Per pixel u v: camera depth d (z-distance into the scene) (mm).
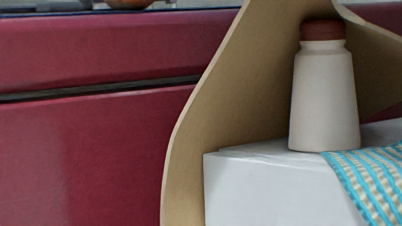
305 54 819
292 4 812
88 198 870
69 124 851
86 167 866
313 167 761
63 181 851
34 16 871
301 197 767
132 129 897
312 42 816
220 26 959
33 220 834
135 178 903
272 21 804
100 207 879
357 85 913
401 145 797
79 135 858
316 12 833
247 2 731
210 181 846
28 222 831
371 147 838
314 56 812
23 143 822
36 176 832
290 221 779
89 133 865
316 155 805
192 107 798
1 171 810
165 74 922
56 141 843
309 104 816
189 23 933
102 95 874
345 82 816
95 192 874
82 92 901
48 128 837
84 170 865
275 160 801
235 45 774
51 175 842
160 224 834
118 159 889
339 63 813
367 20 1106
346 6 1087
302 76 820
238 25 747
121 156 891
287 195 778
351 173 723
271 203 793
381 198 695
